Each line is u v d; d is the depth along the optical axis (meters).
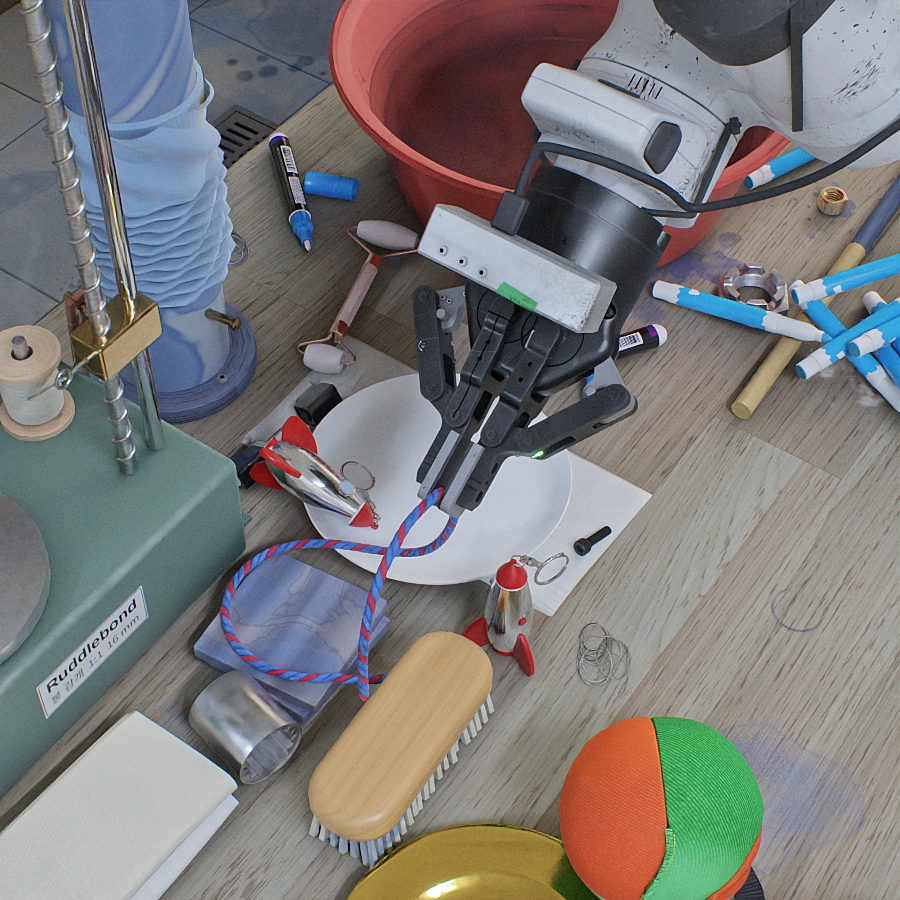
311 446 0.972
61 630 0.836
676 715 0.906
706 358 1.083
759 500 1.005
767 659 0.930
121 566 0.862
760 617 0.949
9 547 0.851
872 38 0.685
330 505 0.959
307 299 1.113
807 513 0.999
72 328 0.841
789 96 0.712
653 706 0.909
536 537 0.967
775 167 1.189
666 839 0.751
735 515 0.998
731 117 0.786
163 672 0.919
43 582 0.837
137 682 0.915
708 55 0.703
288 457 0.956
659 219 0.799
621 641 0.936
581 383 1.066
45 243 2.315
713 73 0.775
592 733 0.898
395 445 1.015
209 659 0.909
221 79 2.564
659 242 0.807
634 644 0.936
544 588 0.958
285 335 1.091
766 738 0.897
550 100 0.739
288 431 0.972
